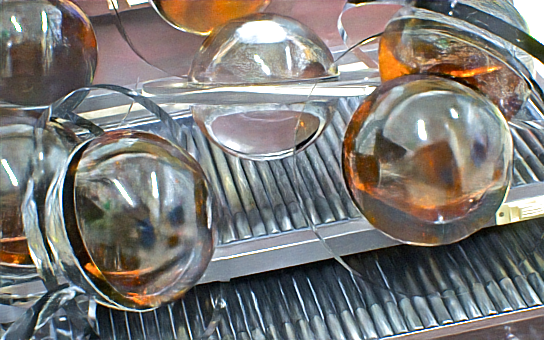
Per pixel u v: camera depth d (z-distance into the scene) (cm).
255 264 89.3
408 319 84.7
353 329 84.4
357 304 86.5
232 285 90.1
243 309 88.0
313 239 89.4
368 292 87.5
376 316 85.3
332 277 89.4
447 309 85.7
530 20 129.1
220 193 96.3
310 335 84.5
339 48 109.5
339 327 84.8
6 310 87.7
